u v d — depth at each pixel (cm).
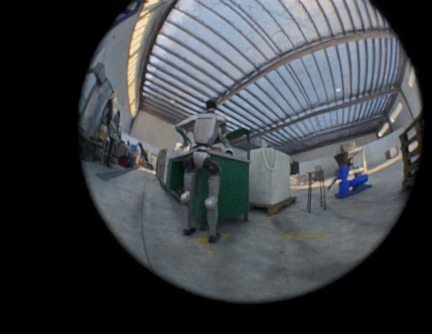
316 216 97.1
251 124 1769.7
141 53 438.4
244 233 76.9
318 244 37.7
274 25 539.2
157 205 91.0
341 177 162.5
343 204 102.3
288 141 2470.3
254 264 29.4
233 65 846.6
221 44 679.9
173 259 16.5
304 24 478.7
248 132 167.9
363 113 1270.5
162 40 504.2
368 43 335.6
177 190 166.4
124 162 239.6
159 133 1353.6
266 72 846.2
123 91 445.2
